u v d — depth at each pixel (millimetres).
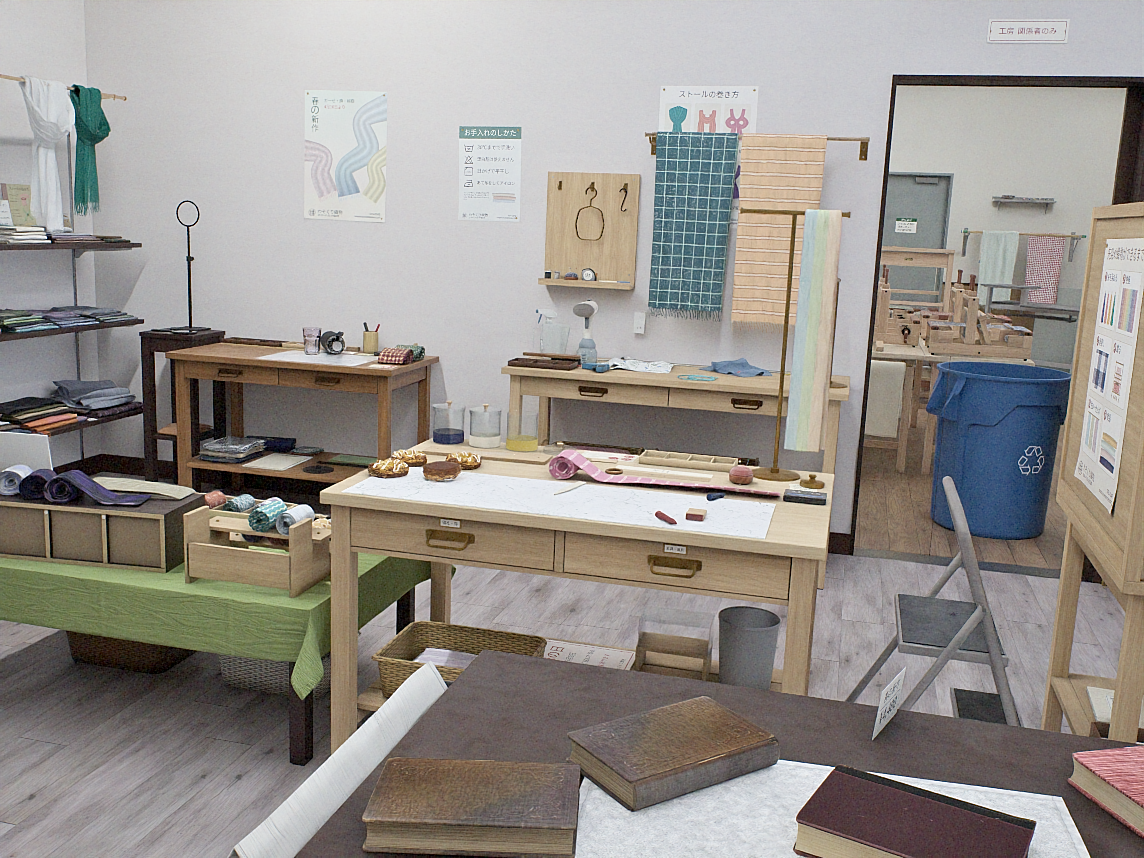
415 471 2866
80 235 5039
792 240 2882
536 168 4896
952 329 7171
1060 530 5385
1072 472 2821
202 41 5202
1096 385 2622
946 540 5122
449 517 2556
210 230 5360
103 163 5448
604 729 1144
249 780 2719
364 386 4698
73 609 2851
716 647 3704
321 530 2893
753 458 4868
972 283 6390
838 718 1276
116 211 5475
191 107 5275
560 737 1200
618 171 4805
